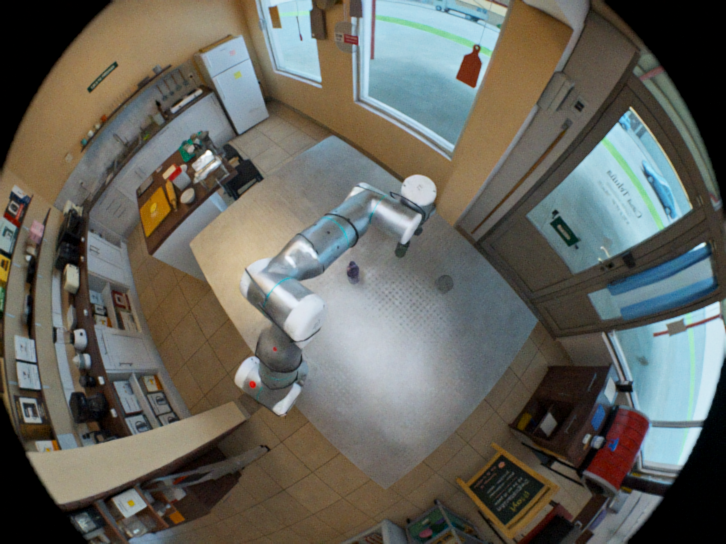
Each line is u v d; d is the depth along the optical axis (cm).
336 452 156.1
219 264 116.3
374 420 94.2
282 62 206.2
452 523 110.6
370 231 120.2
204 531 111.3
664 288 44.7
